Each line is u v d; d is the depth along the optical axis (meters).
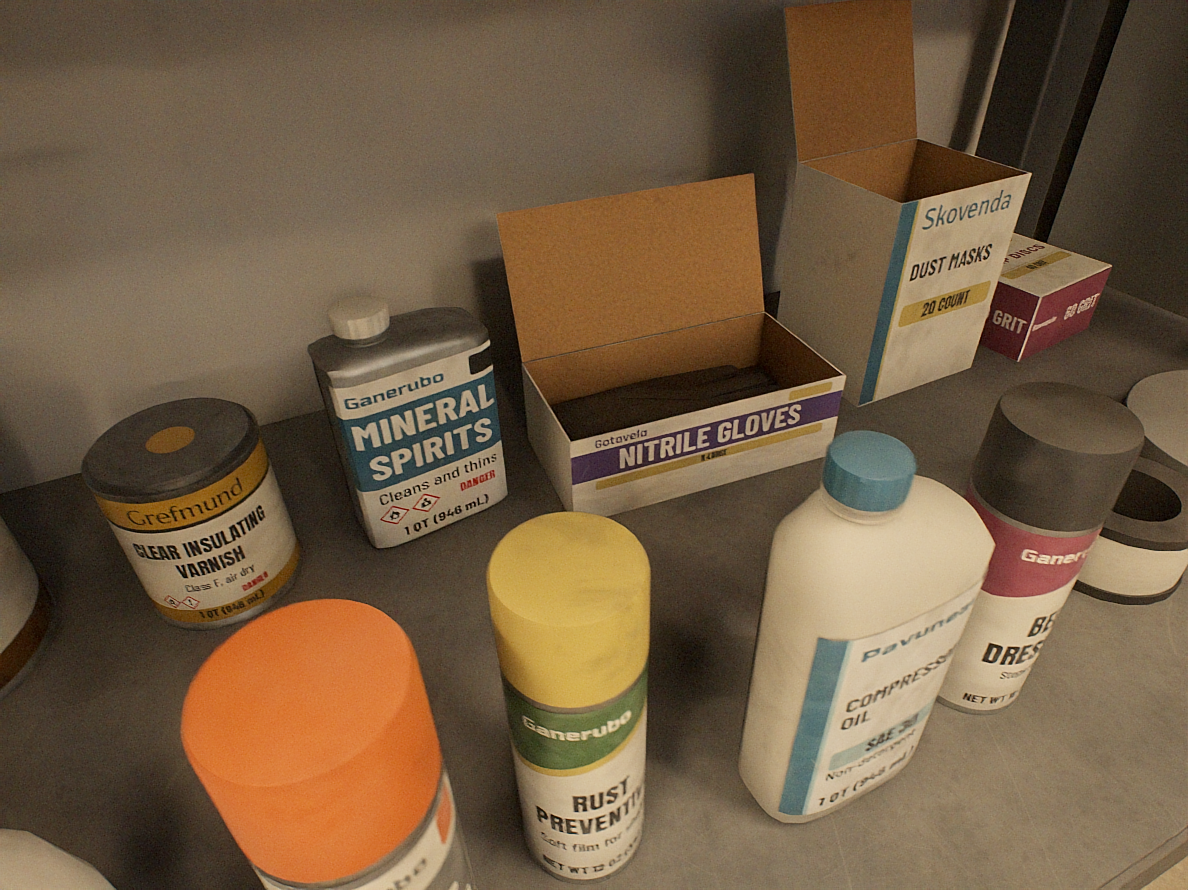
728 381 0.693
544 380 0.674
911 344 0.719
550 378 0.675
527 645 0.287
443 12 0.675
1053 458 0.355
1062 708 0.467
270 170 0.682
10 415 0.696
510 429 0.720
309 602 0.241
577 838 0.366
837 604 0.307
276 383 0.790
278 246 0.719
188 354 0.736
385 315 0.509
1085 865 0.394
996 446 0.381
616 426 0.641
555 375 0.675
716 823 0.417
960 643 0.441
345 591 0.562
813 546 0.307
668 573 0.566
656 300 0.683
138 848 0.415
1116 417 0.368
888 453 0.297
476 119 0.736
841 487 0.295
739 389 0.683
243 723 0.206
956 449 0.676
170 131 0.634
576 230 0.644
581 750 0.321
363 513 0.572
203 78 0.624
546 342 0.660
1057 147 0.923
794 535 0.315
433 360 0.526
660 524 0.609
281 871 0.218
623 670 0.301
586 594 0.287
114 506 0.473
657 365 0.709
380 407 0.521
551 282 0.648
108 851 0.414
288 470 0.680
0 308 0.648
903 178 0.779
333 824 0.206
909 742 0.408
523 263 0.637
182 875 0.403
